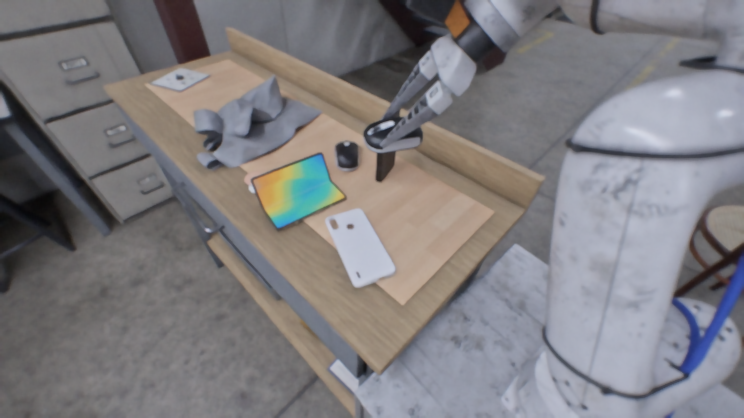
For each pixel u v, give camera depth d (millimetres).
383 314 480
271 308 1269
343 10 2866
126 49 1420
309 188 654
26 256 1681
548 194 2084
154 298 1529
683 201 171
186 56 1153
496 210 635
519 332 553
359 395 481
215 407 1222
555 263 245
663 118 170
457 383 495
